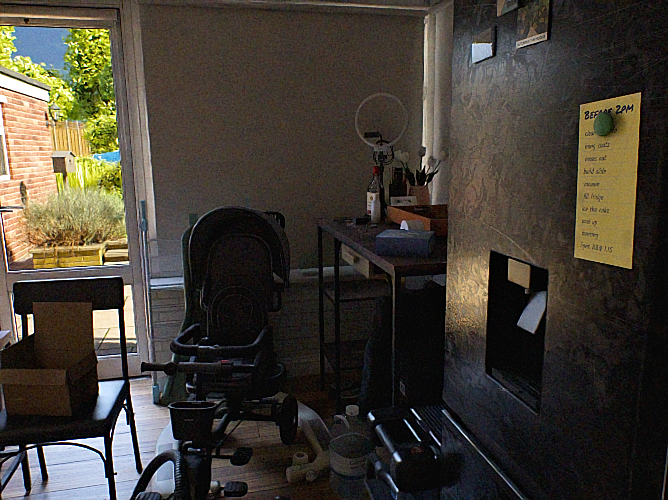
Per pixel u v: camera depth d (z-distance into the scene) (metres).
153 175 2.844
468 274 1.059
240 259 2.356
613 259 0.671
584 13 0.698
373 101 3.044
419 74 3.077
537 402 0.862
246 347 1.985
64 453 2.332
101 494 2.047
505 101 0.893
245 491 1.894
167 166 2.852
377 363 2.255
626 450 0.668
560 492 0.806
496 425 0.984
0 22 2.632
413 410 1.520
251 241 2.357
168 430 2.404
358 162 3.089
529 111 0.828
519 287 0.993
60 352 1.924
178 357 2.720
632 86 0.626
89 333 1.910
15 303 1.962
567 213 0.753
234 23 2.799
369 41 2.977
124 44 2.757
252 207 2.995
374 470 1.714
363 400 2.451
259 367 2.130
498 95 0.913
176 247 2.939
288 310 3.019
